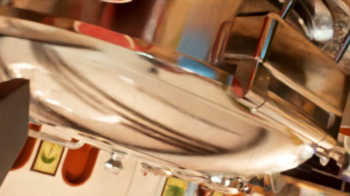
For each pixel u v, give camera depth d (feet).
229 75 1.242
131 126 1.339
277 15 1.238
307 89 1.364
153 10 1.314
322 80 1.411
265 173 1.687
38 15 1.247
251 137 1.346
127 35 1.198
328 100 1.447
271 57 1.230
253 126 1.314
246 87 1.204
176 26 1.314
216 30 1.345
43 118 1.577
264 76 1.230
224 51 1.296
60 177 34.007
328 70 1.427
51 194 33.672
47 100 1.384
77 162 35.680
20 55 1.290
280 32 1.244
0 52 1.335
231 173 1.636
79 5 1.338
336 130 1.514
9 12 1.290
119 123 1.342
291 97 1.427
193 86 1.216
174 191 35.285
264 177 15.184
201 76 1.214
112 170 1.803
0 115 0.200
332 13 1.603
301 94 1.367
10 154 0.222
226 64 1.301
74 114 1.387
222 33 1.352
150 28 1.304
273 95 1.270
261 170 1.601
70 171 35.358
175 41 1.308
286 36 1.264
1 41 1.309
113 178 37.216
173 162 1.554
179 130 1.312
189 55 1.314
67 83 1.273
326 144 1.506
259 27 1.239
